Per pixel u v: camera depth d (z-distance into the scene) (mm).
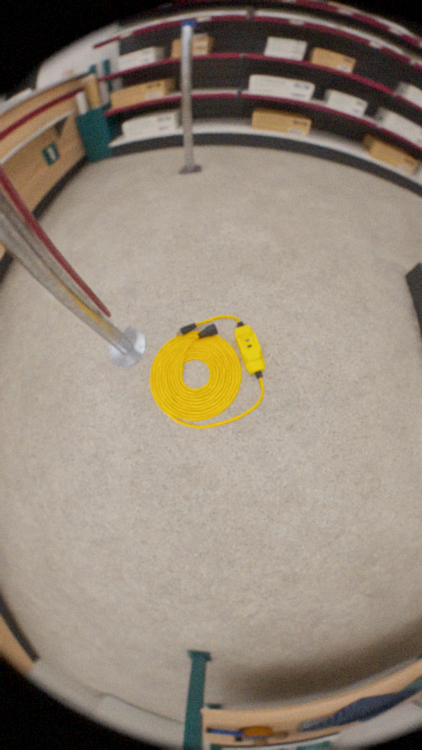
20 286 635
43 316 628
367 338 783
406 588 562
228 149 1038
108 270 712
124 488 555
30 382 566
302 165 1066
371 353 771
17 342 583
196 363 677
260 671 392
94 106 443
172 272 741
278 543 579
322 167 1096
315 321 767
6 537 364
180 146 1007
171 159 952
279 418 672
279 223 870
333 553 587
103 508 524
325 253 858
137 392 630
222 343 693
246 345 676
